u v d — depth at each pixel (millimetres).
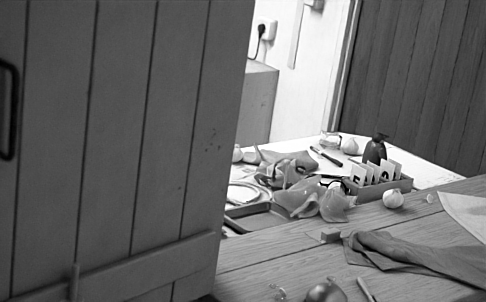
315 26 3703
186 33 1371
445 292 1807
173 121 1416
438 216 2175
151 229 1462
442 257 1929
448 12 3281
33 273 1293
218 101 1485
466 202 2282
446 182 2515
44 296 1300
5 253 1240
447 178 2547
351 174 2302
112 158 1339
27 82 1171
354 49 3639
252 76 3792
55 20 1173
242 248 1860
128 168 1373
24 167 1215
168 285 1547
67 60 1210
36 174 1236
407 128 3489
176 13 1340
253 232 1940
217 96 1478
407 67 3451
